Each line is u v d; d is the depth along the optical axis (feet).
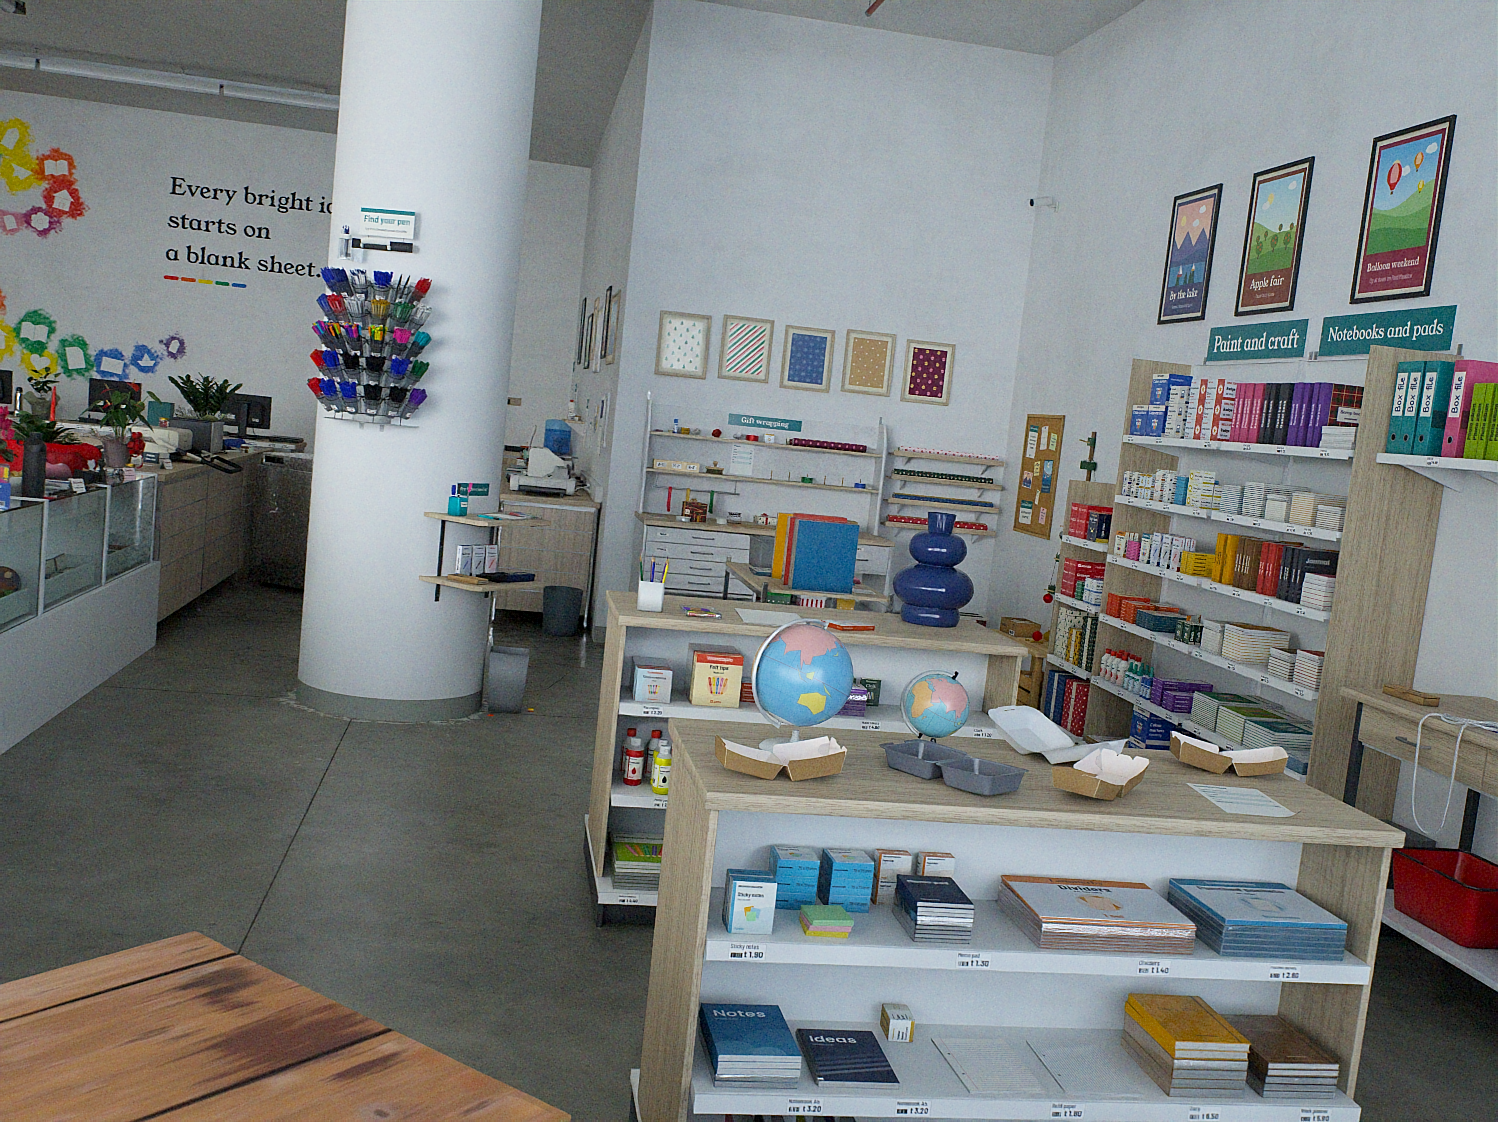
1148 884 9.369
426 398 21.362
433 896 14.534
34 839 14.975
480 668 23.011
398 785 18.399
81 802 16.359
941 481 31.325
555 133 46.250
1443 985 15.040
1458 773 13.802
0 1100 4.959
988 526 32.131
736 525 29.547
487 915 14.164
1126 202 26.702
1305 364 19.891
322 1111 5.114
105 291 50.159
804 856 8.664
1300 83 20.987
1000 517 31.945
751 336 30.709
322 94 42.804
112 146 49.635
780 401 31.013
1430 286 17.574
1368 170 19.099
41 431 22.357
